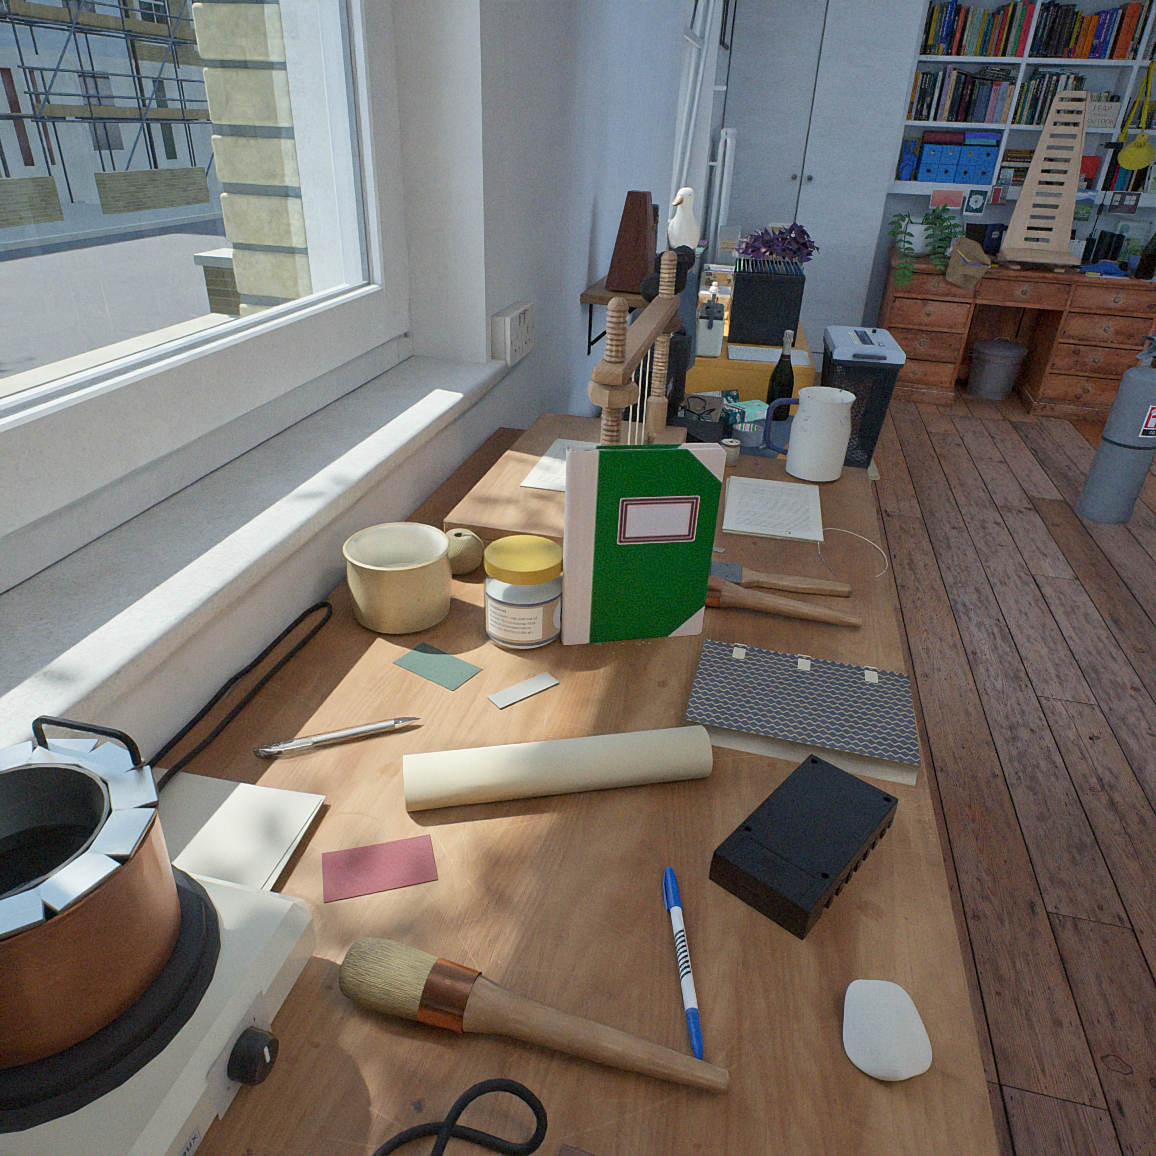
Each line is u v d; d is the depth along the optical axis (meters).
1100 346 4.914
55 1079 0.391
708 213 4.856
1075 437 4.417
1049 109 4.558
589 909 0.581
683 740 0.684
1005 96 4.580
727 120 4.865
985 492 3.686
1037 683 2.406
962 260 4.541
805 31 4.580
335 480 0.932
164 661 0.705
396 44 1.206
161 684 0.706
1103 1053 1.436
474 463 1.320
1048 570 3.040
